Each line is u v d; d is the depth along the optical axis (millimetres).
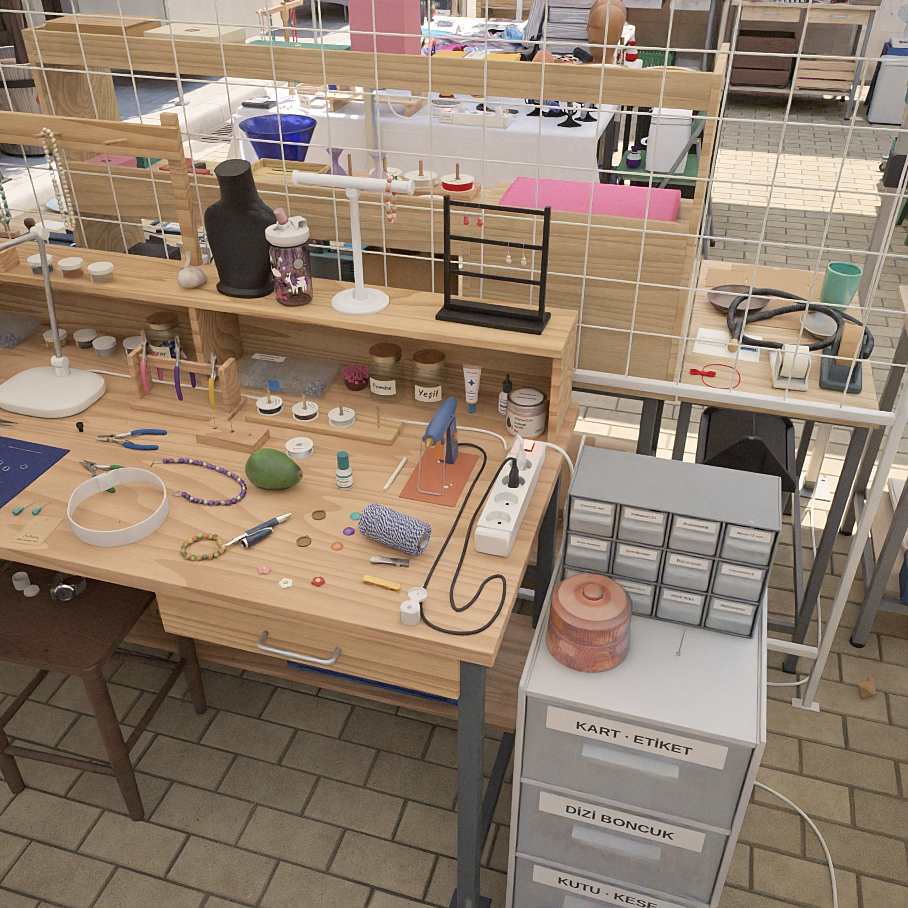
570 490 1355
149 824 1847
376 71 1583
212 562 1388
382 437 1657
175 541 1430
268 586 1343
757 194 5182
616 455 1432
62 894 1726
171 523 1467
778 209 4969
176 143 1693
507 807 1879
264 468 1502
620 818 1414
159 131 1690
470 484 1559
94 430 1700
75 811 1872
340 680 1955
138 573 1367
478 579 1357
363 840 1816
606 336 1813
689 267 1688
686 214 1824
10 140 1795
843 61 6672
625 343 1810
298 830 1835
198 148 5962
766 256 4402
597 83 1559
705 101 1526
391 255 1775
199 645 2040
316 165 2037
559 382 1592
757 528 1360
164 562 1388
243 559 1394
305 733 2033
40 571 1801
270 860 1781
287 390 1827
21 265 1849
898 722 2067
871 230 4699
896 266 4307
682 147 3950
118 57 1788
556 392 1604
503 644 2044
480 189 1944
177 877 1753
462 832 1525
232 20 7199
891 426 1672
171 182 1828
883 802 1894
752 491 1353
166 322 1847
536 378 1776
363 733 2034
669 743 1290
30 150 5294
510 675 1968
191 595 1350
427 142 3638
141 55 1772
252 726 2050
